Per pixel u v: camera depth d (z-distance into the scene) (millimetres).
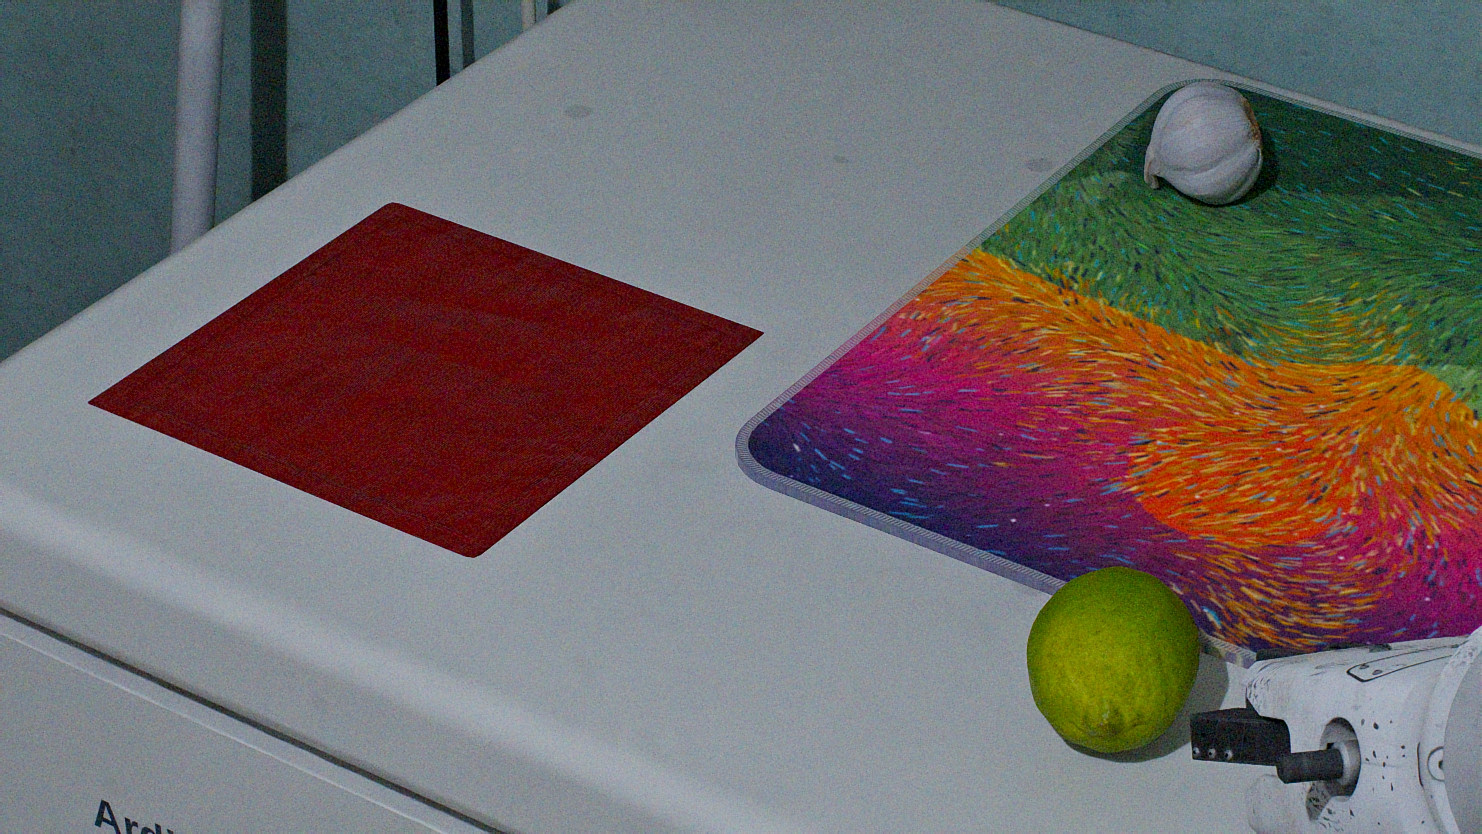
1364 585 1325
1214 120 1523
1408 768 910
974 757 1251
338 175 1583
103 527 1366
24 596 1394
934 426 1412
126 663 1382
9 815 1475
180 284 1508
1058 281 1500
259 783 1370
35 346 1471
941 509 1366
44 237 2373
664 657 1298
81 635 1386
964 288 1496
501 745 1275
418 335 1473
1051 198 1556
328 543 1356
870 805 1230
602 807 1258
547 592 1330
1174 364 1448
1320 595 1320
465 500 1377
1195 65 1664
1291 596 1320
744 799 1233
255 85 2195
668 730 1263
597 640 1306
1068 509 1366
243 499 1380
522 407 1430
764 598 1327
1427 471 1386
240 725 1372
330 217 1553
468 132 1614
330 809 1353
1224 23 1784
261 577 1338
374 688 1301
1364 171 1575
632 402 1432
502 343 1468
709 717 1269
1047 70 1660
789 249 1530
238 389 1441
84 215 2340
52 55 2287
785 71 1660
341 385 1443
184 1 1990
